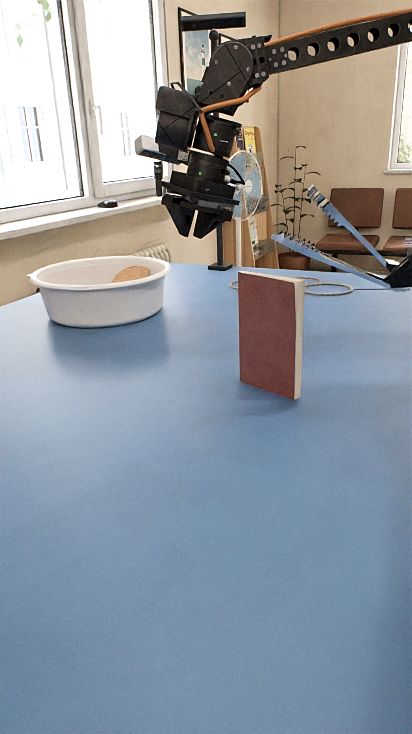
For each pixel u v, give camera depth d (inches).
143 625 16.96
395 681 14.89
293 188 187.47
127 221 114.80
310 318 45.63
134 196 116.69
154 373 35.83
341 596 17.74
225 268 63.90
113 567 19.37
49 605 17.86
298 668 15.37
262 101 176.62
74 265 52.62
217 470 24.88
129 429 28.83
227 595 17.96
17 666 15.78
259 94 173.45
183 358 38.16
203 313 48.19
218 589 18.22
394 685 14.79
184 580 18.66
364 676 15.07
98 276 53.89
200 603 17.69
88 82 97.04
